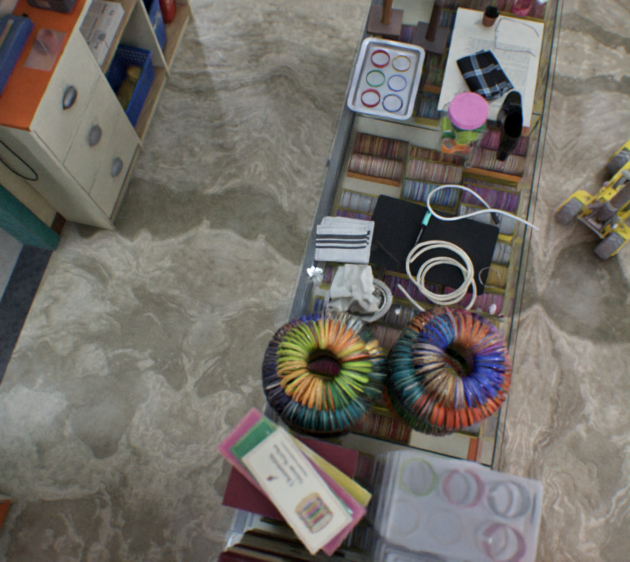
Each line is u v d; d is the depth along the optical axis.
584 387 2.601
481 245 1.773
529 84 1.951
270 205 2.871
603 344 2.660
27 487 2.473
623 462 2.504
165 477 2.487
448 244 1.767
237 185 2.904
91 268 2.771
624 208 2.697
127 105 2.875
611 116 3.021
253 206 2.869
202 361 2.636
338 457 1.187
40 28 2.095
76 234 2.823
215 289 2.739
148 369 2.626
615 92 3.065
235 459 1.128
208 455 2.513
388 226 1.793
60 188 2.448
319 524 1.032
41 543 2.406
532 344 2.660
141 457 2.511
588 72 3.102
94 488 2.473
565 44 3.156
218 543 2.408
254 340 2.665
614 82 3.084
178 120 3.015
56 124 2.147
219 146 2.970
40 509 2.447
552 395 2.590
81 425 2.552
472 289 1.731
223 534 2.419
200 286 2.744
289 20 3.204
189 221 2.845
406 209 1.810
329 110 3.034
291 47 3.151
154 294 2.732
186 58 3.129
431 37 1.970
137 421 2.557
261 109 3.035
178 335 2.672
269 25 3.194
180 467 2.499
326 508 1.040
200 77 3.093
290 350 1.245
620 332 2.676
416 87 1.922
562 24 3.197
